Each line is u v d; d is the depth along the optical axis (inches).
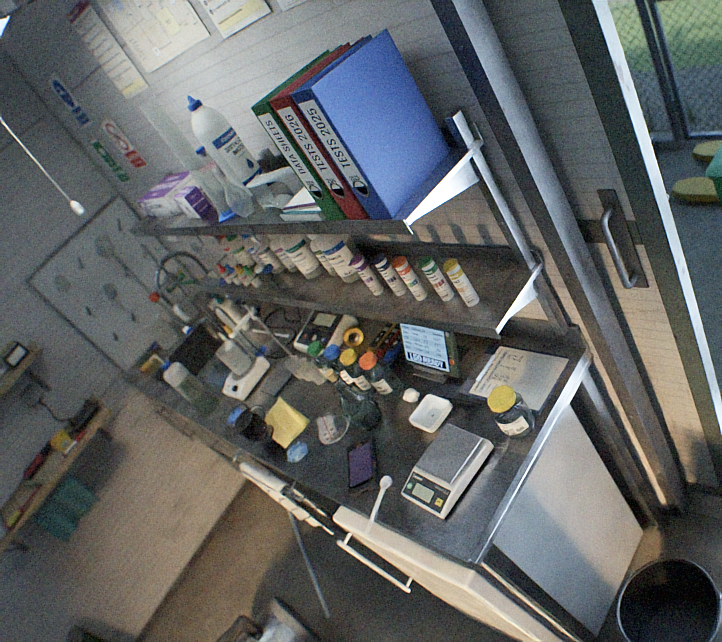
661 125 151.72
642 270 48.71
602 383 58.37
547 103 40.03
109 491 87.25
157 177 71.52
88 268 80.82
